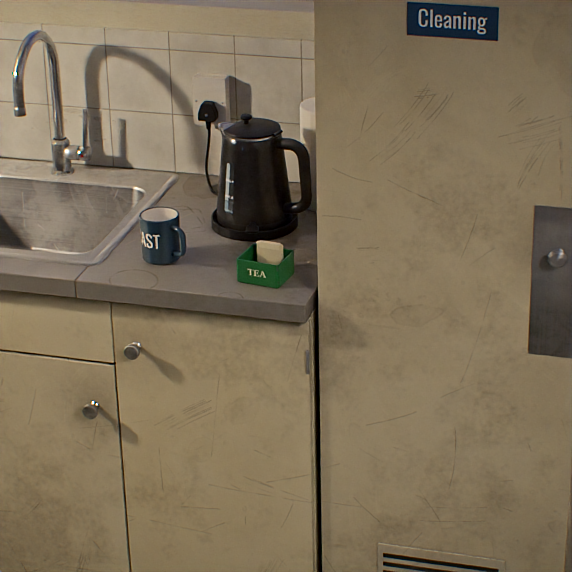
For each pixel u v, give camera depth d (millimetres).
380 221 3101
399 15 2924
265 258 3295
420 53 2943
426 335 3174
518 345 3129
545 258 3038
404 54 2952
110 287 3281
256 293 3227
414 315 3163
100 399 3432
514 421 3199
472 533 3331
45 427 3502
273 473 3389
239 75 3665
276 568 3488
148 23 3684
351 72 2994
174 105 3739
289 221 3492
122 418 3437
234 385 3327
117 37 3708
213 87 3655
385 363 3224
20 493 3596
